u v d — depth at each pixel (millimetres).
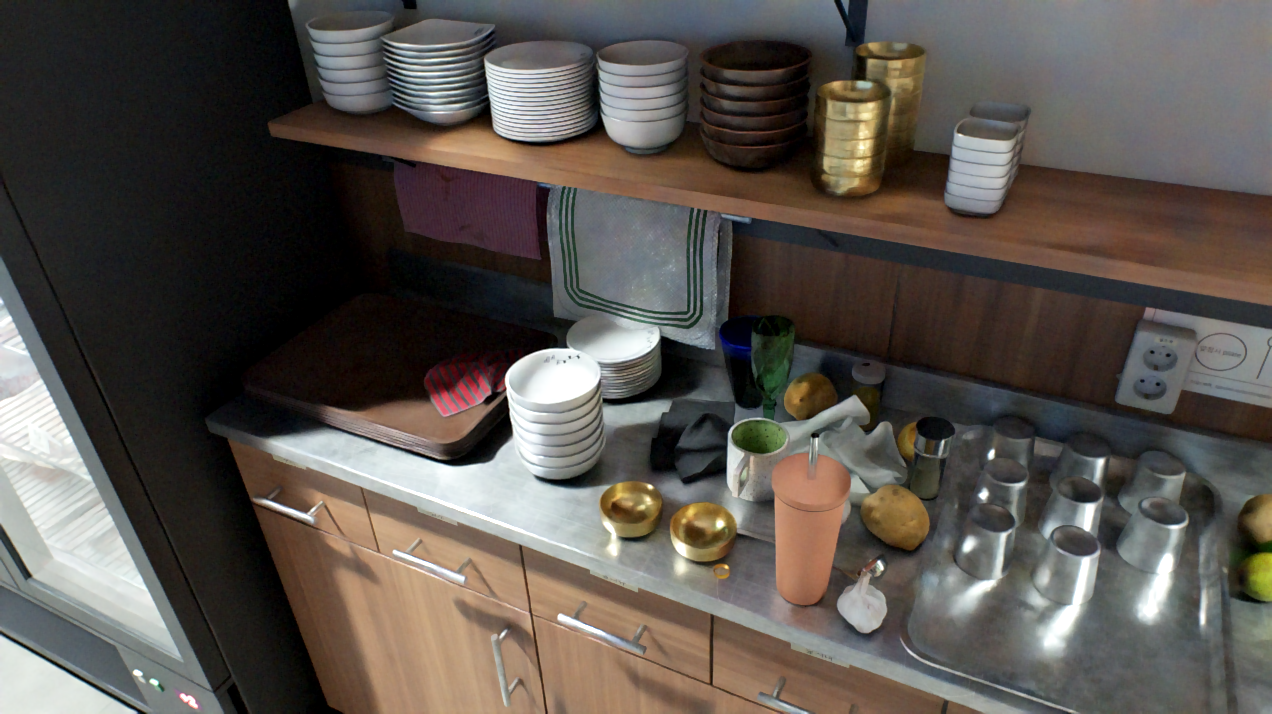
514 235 1529
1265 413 1183
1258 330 1131
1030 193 1081
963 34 1114
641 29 1308
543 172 1221
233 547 1669
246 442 1452
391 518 1416
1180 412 1235
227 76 1434
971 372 1350
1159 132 1071
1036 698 957
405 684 1707
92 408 1353
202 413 1538
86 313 1312
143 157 1337
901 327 1365
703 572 1153
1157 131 1071
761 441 1296
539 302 1660
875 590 1064
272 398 1460
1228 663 983
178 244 1423
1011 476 1171
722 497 1268
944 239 1010
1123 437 1271
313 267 1692
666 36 1295
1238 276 896
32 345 1283
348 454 1382
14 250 1202
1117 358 1236
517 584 1348
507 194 1491
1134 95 1063
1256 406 1184
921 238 1022
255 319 1595
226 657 1715
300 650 1903
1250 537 1124
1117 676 997
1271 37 975
